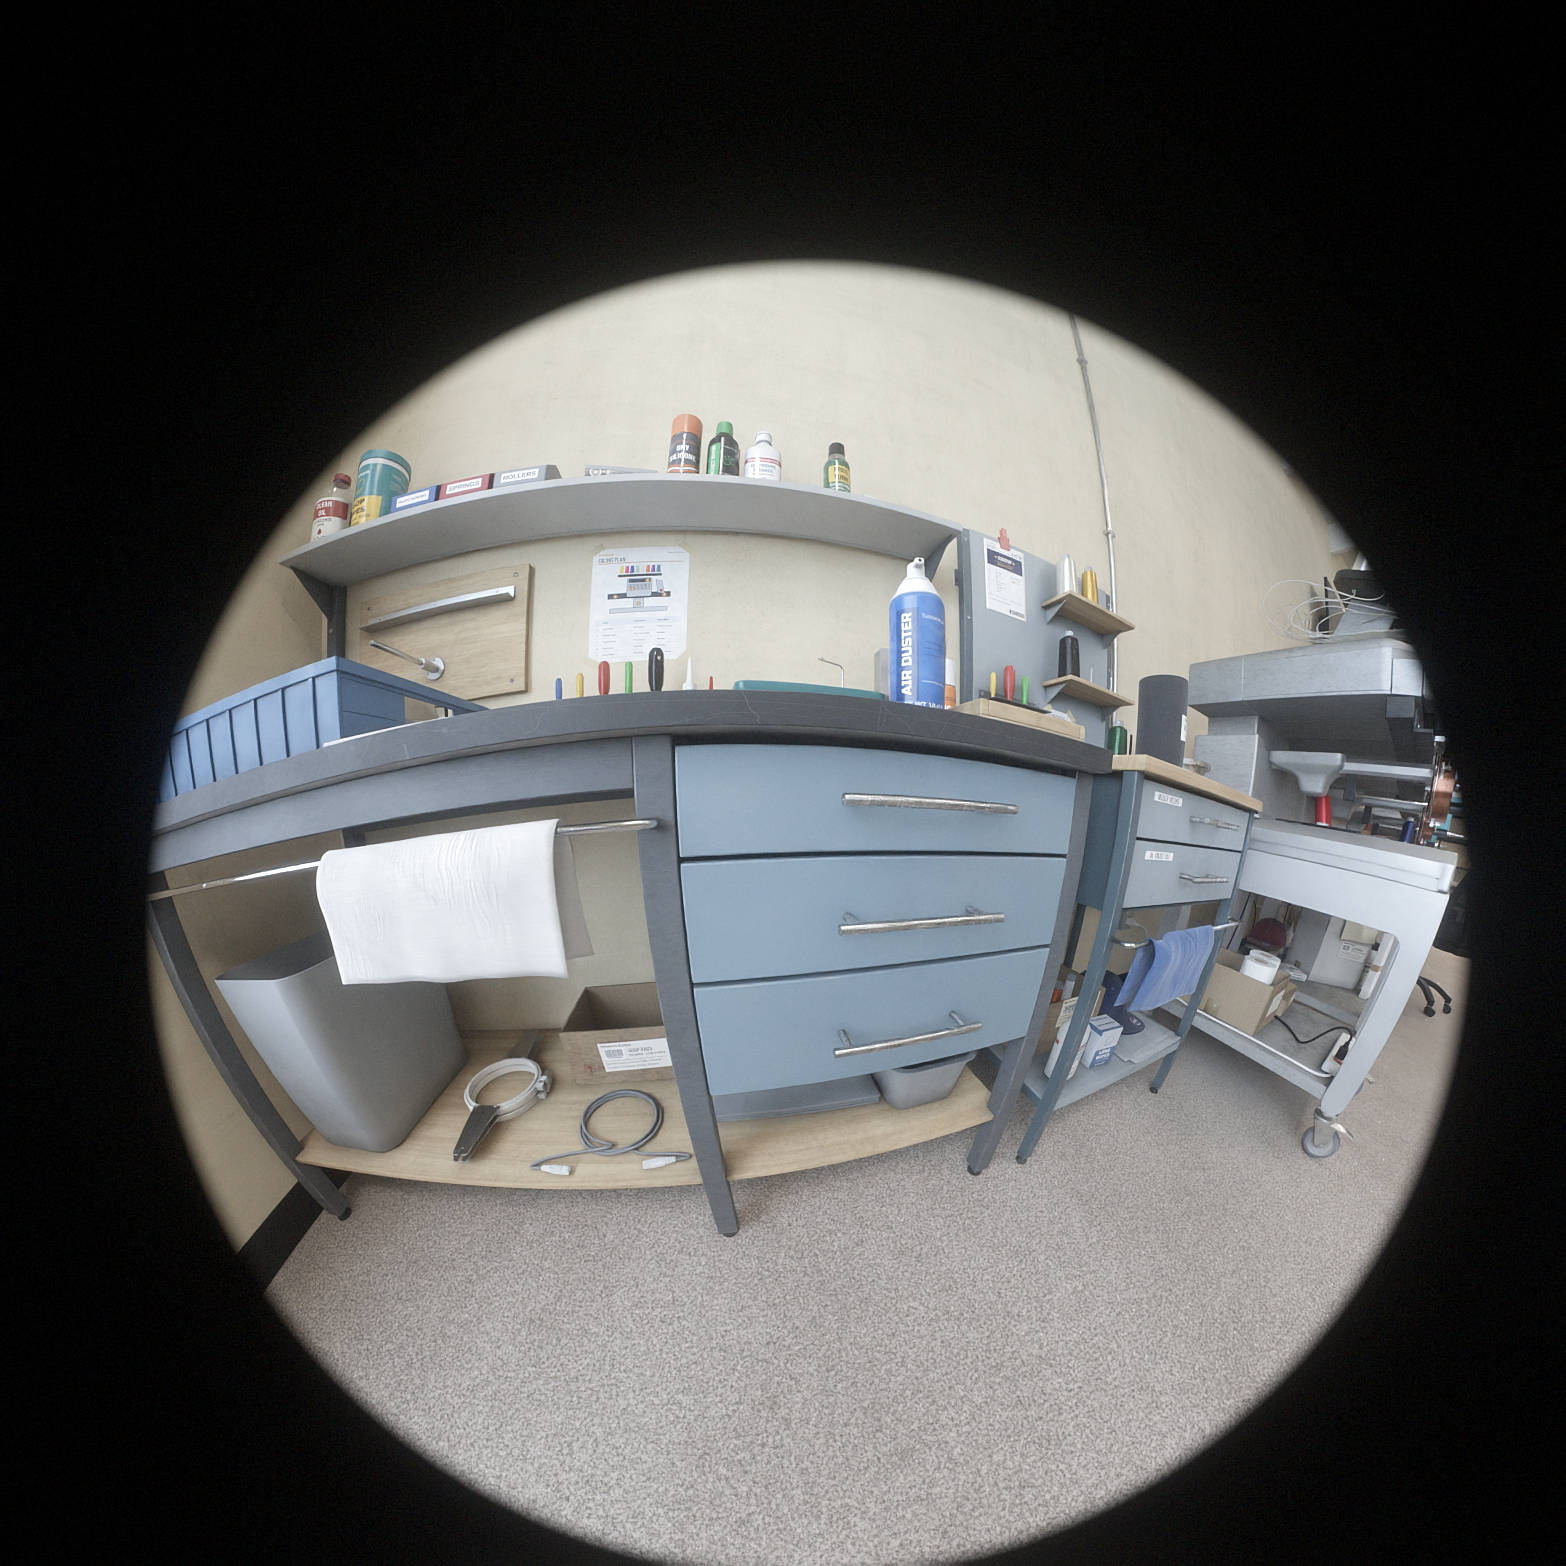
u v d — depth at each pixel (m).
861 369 0.460
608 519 0.482
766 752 0.328
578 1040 0.646
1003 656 0.776
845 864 0.380
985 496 0.649
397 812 0.256
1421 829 0.467
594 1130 0.568
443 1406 0.193
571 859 0.317
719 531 0.589
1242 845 0.576
